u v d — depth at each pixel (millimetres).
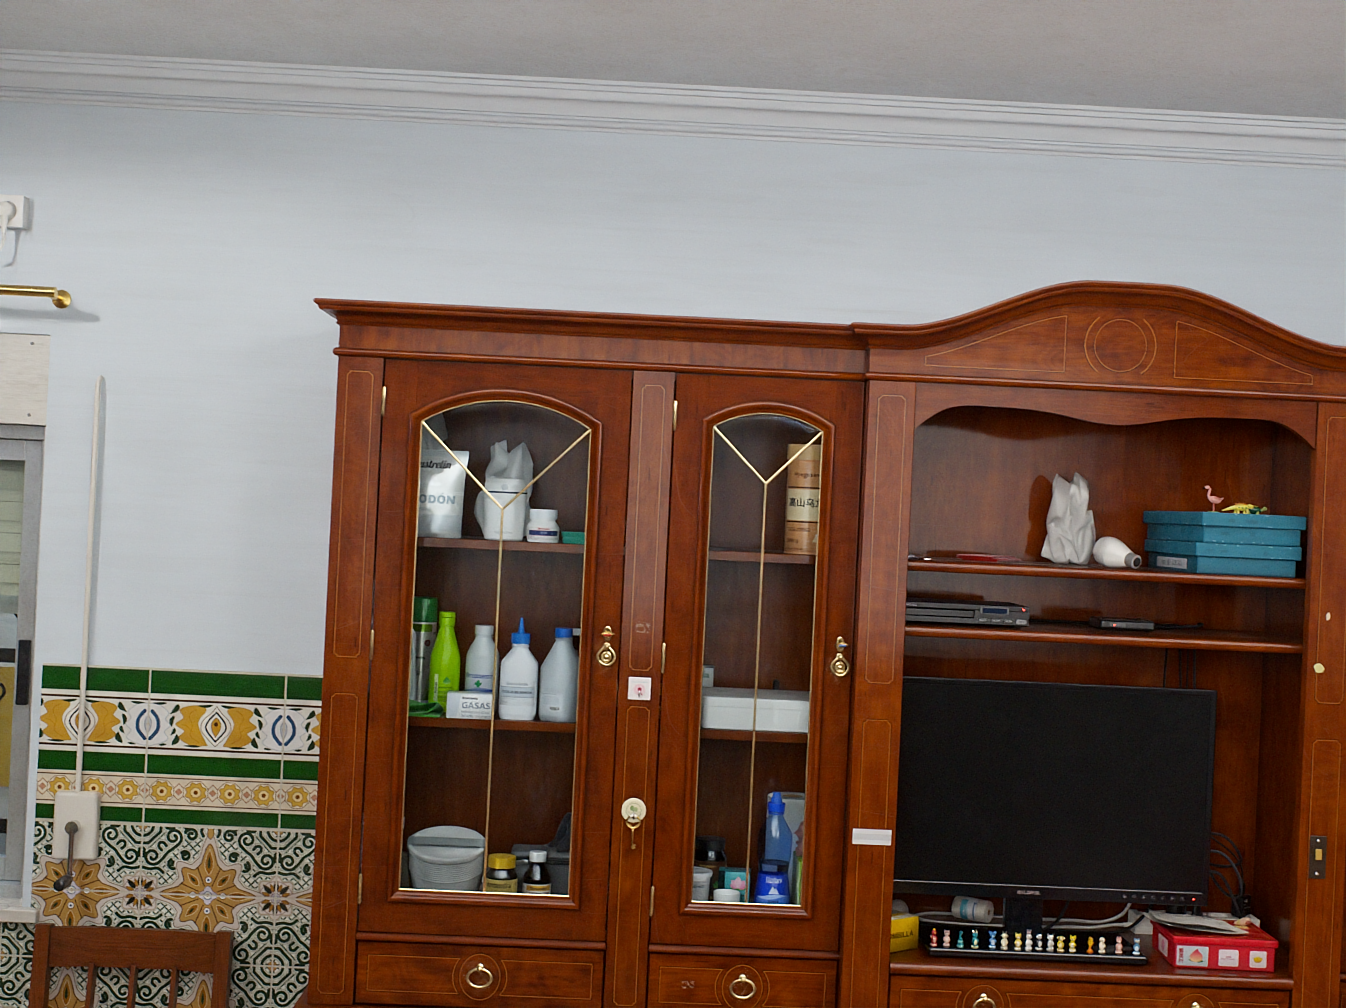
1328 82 3549
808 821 3516
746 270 3926
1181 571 3648
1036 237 3941
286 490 3900
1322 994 3489
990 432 3923
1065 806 3637
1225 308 3456
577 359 3503
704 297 3924
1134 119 3871
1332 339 3955
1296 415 3500
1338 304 3956
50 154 3893
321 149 3906
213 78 3830
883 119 3906
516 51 3607
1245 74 3517
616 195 3921
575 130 3915
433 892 3500
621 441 3513
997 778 3634
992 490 3923
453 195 3912
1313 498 3499
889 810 3471
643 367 3502
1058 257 3942
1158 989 3485
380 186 3909
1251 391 3486
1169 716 3643
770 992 3513
